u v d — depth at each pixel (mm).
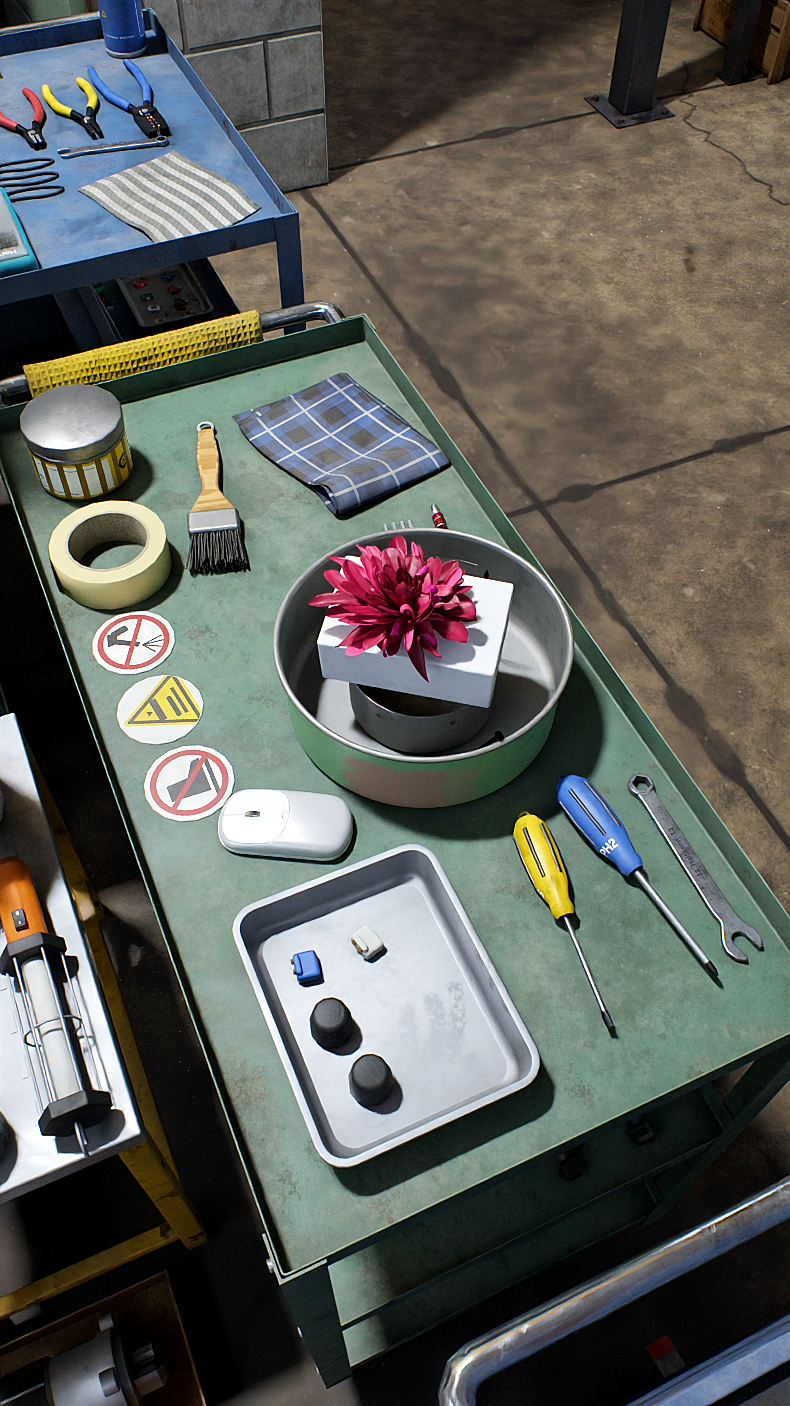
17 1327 1427
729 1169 1553
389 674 916
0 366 1682
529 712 995
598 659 1013
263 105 2826
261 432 1208
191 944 864
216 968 852
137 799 940
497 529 1132
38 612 2139
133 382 1234
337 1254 717
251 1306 1445
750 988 848
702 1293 1460
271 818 907
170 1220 1340
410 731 939
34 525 1130
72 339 1719
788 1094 1615
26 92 1599
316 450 1190
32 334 1727
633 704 977
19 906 1153
